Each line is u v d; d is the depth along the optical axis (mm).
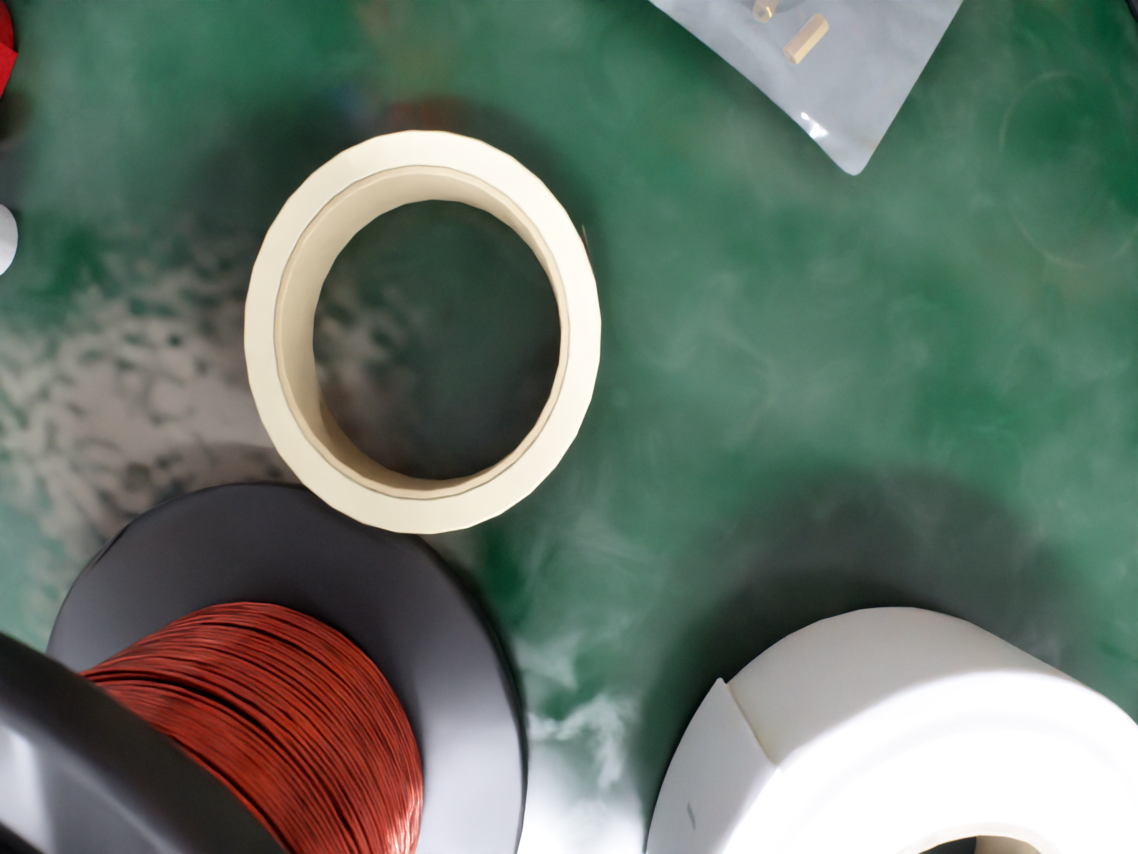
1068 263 203
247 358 176
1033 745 152
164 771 68
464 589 197
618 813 206
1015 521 205
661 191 200
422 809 194
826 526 204
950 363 203
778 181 200
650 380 202
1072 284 203
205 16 196
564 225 176
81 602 190
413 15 197
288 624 179
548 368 201
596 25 198
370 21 197
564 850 206
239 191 198
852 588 205
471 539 202
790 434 203
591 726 205
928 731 151
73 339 198
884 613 198
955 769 151
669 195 200
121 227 198
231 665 147
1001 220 202
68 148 197
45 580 201
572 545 203
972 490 204
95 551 201
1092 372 204
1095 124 201
